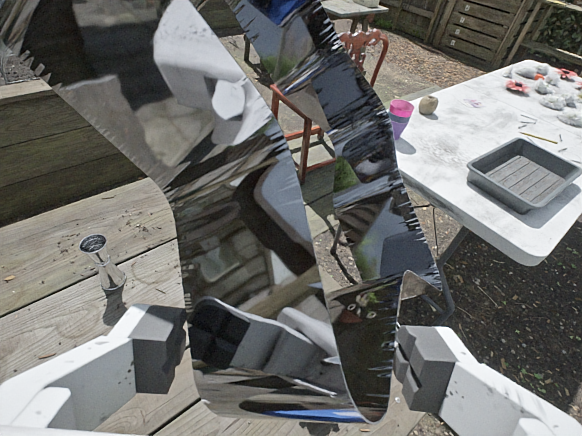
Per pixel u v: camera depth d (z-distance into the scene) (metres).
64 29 0.076
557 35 4.597
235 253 0.090
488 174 1.051
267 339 0.080
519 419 0.068
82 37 0.077
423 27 4.756
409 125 1.248
